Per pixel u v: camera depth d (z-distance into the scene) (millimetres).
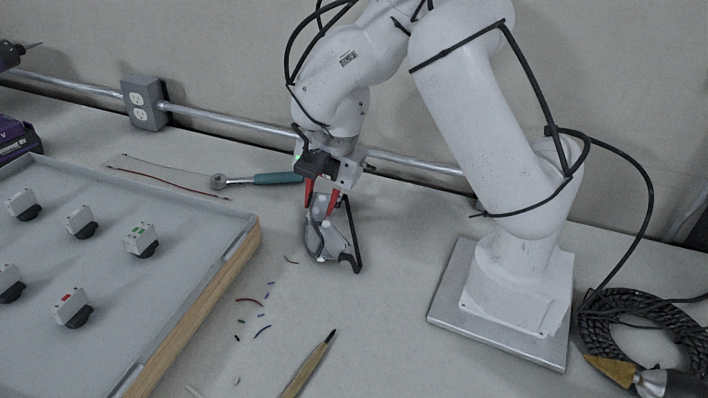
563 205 503
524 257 644
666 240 901
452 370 648
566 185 518
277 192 940
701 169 829
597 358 437
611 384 643
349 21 884
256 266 782
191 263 695
